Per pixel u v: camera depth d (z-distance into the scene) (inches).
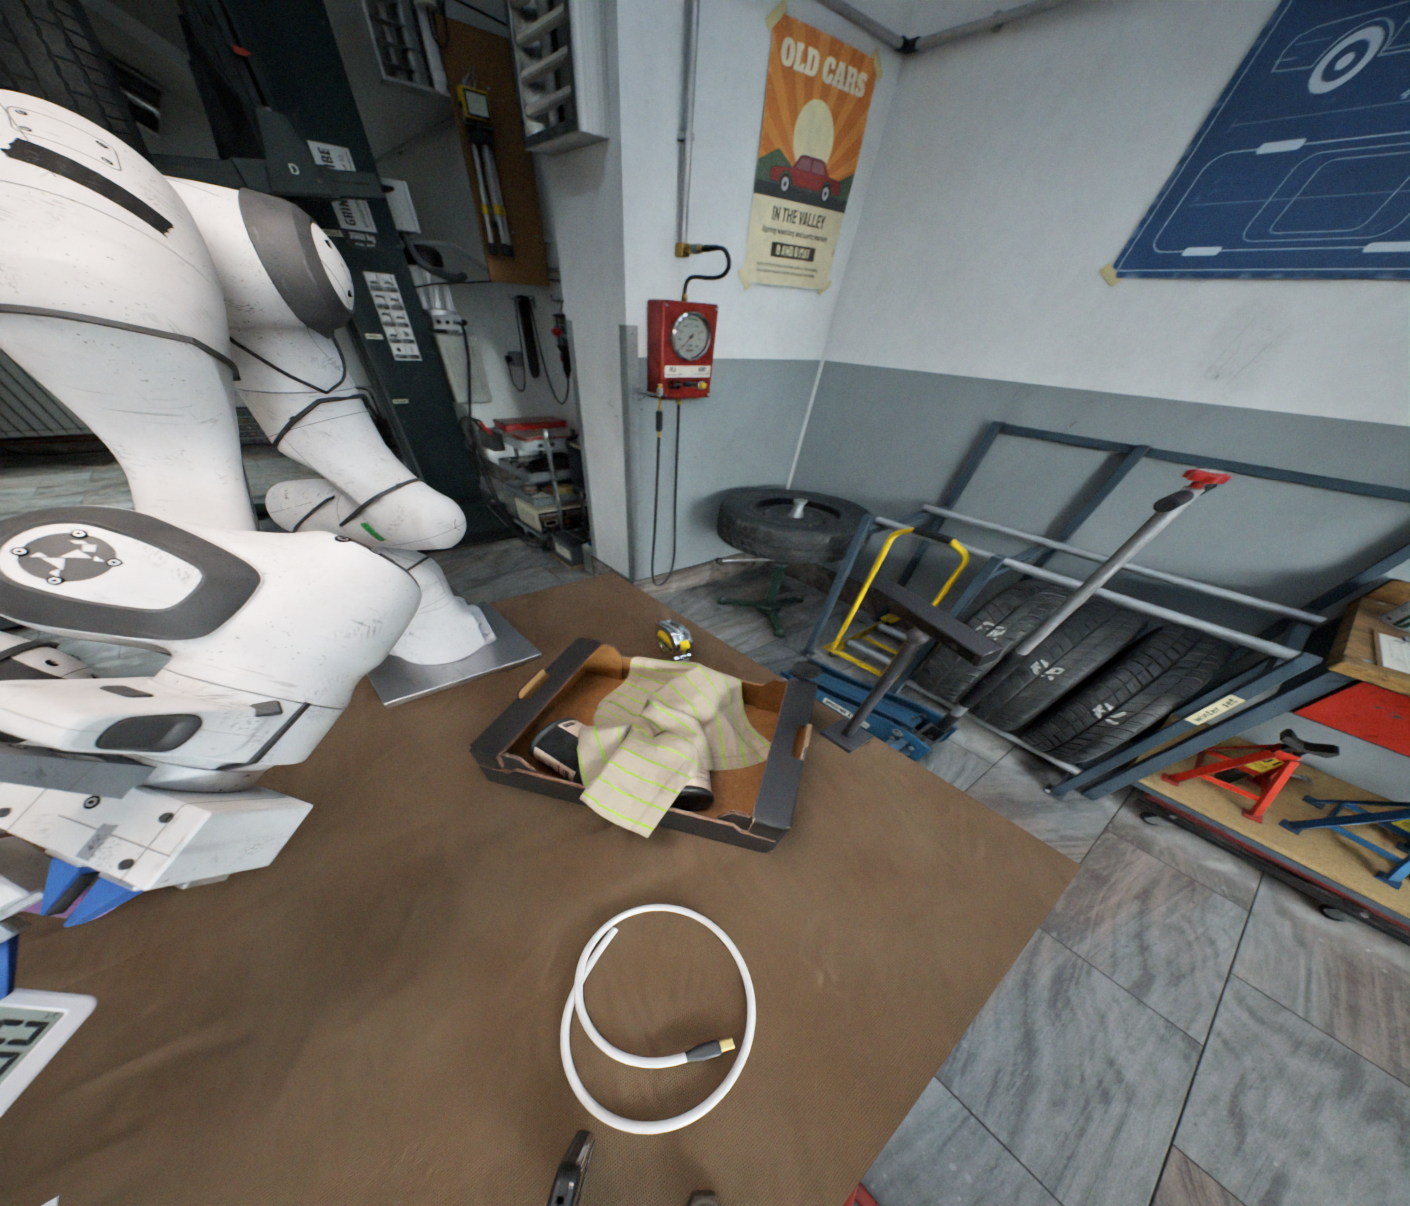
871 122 54.57
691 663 29.92
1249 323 43.65
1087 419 55.45
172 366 11.06
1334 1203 31.70
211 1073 15.31
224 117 67.00
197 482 13.10
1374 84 34.25
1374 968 44.18
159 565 8.95
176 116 123.75
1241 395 46.11
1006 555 69.86
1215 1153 33.37
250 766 10.06
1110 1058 37.51
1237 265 42.30
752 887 21.33
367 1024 16.56
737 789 25.53
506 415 123.91
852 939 19.74
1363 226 37.17
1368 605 44.75
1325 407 42.90
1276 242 40.31
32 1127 14.13
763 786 21.32
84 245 9.48
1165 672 46.19
